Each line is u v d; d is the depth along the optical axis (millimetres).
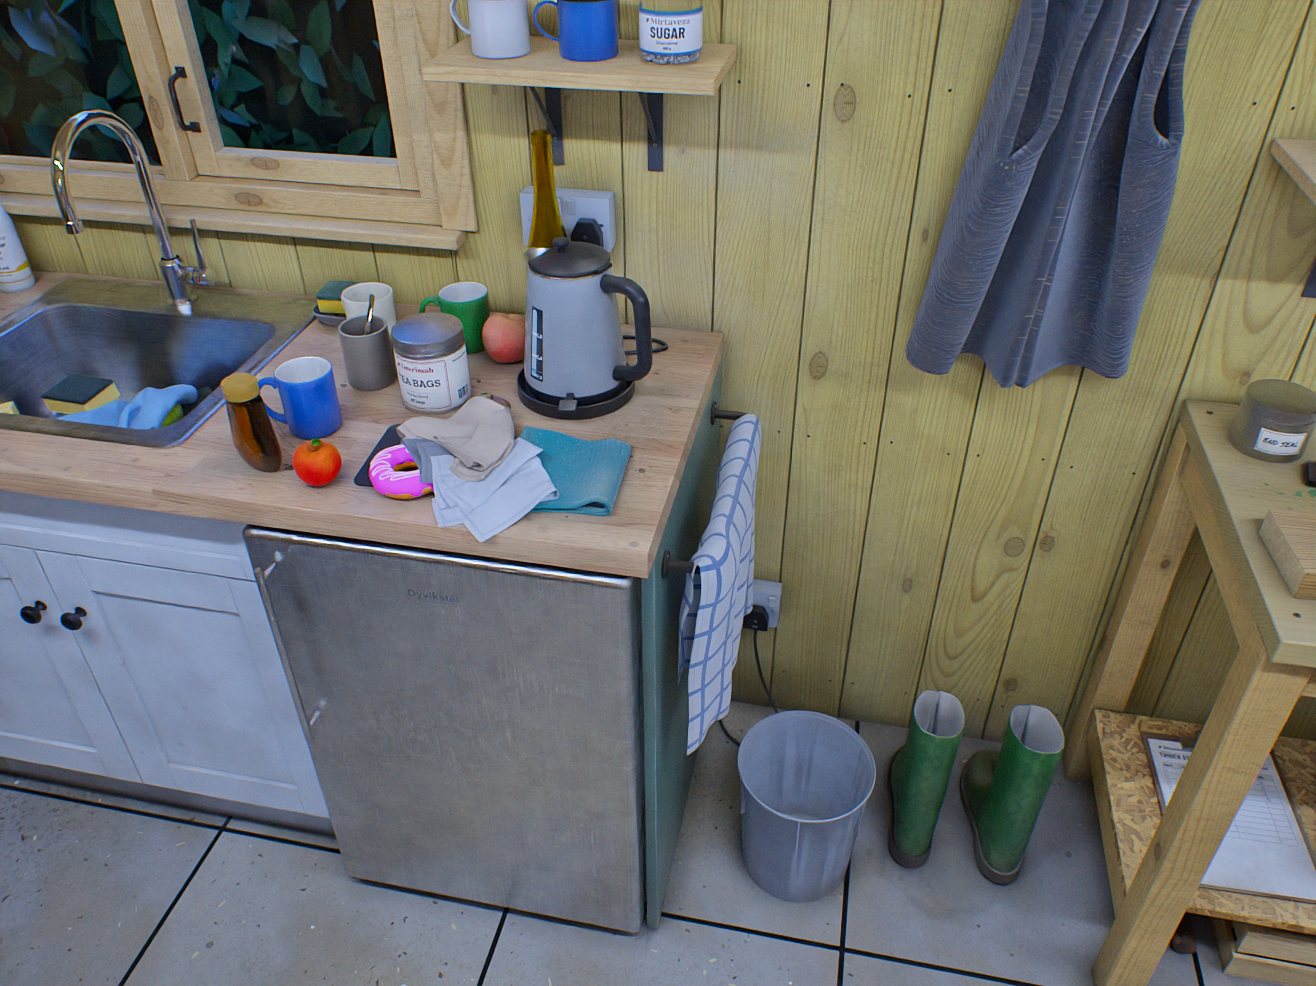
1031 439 1726
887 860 1927
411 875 1808
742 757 1818
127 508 1467
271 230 1751
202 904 1862
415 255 1771
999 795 1790
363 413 1528
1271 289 1502
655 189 1611
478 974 1752
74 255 1926
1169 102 1296
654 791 1589
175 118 1732
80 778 2061
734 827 1988
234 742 1769
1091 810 2015
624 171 1605
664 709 1570
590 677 1408
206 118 1742
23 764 2076
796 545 1963
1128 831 1722
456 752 1571
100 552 1537
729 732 2180
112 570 1556
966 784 2028
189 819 2011
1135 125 1293
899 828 1878
